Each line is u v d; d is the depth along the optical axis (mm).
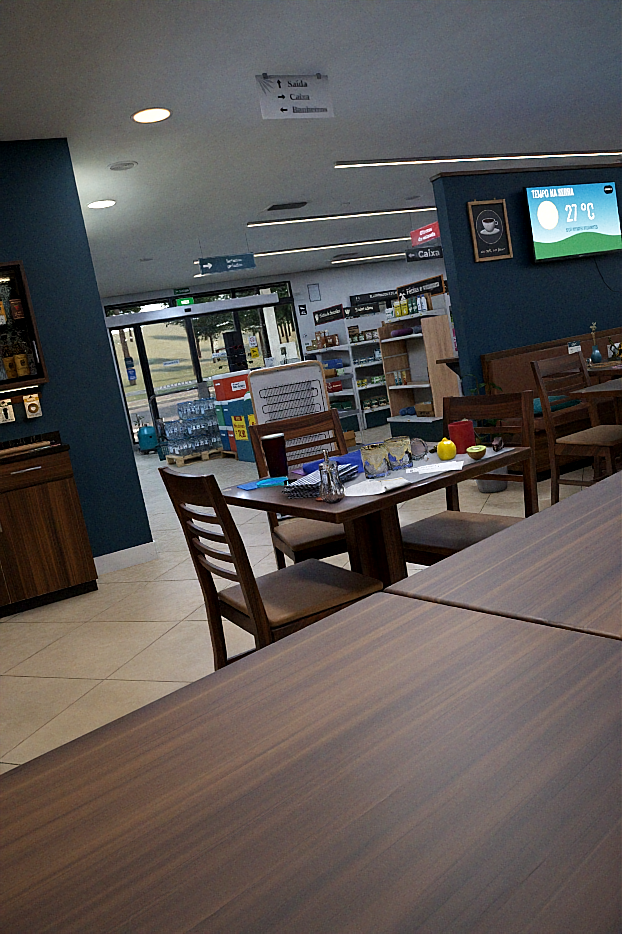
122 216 6675
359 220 9286
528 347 5279
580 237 5400
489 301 5158
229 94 4132
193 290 13031
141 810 213
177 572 4336
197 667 2881
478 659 273
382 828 187
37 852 201
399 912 157
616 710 221
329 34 3558
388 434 8816
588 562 353
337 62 3940
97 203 6021
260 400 5099
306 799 205
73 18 2936
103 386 4535
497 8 3572
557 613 300
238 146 5176
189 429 9493
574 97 5366
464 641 290
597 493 476
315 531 2863
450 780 202
